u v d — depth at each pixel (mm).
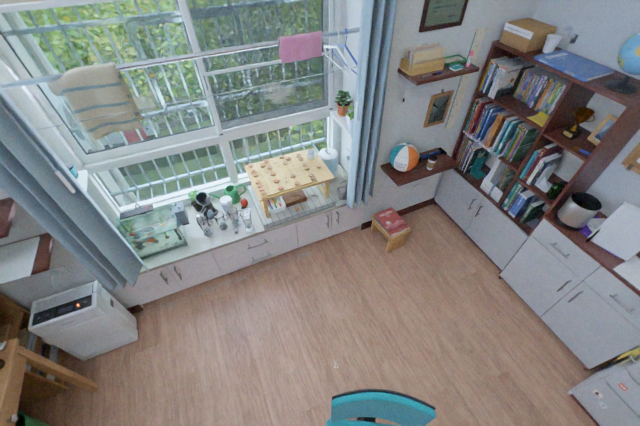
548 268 2093
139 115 1576
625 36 1661
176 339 2228
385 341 2227
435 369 2104
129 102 1474
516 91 2148
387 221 2661
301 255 2719
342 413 1340
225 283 2531
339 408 1238
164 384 2034
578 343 2061
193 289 2494
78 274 1907
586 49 1836
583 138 1875
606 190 1970
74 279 1920
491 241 2548
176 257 2159
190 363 2121
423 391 2015
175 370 2091
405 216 3032
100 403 1960
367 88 1751
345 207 2578
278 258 2698
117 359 2135
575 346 2089
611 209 1977
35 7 1373
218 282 2537
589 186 2014
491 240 2545
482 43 2015
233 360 2135
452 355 2166
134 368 2098
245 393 2002
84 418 1906
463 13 1783
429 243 2815
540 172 2036
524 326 2307
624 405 1665
